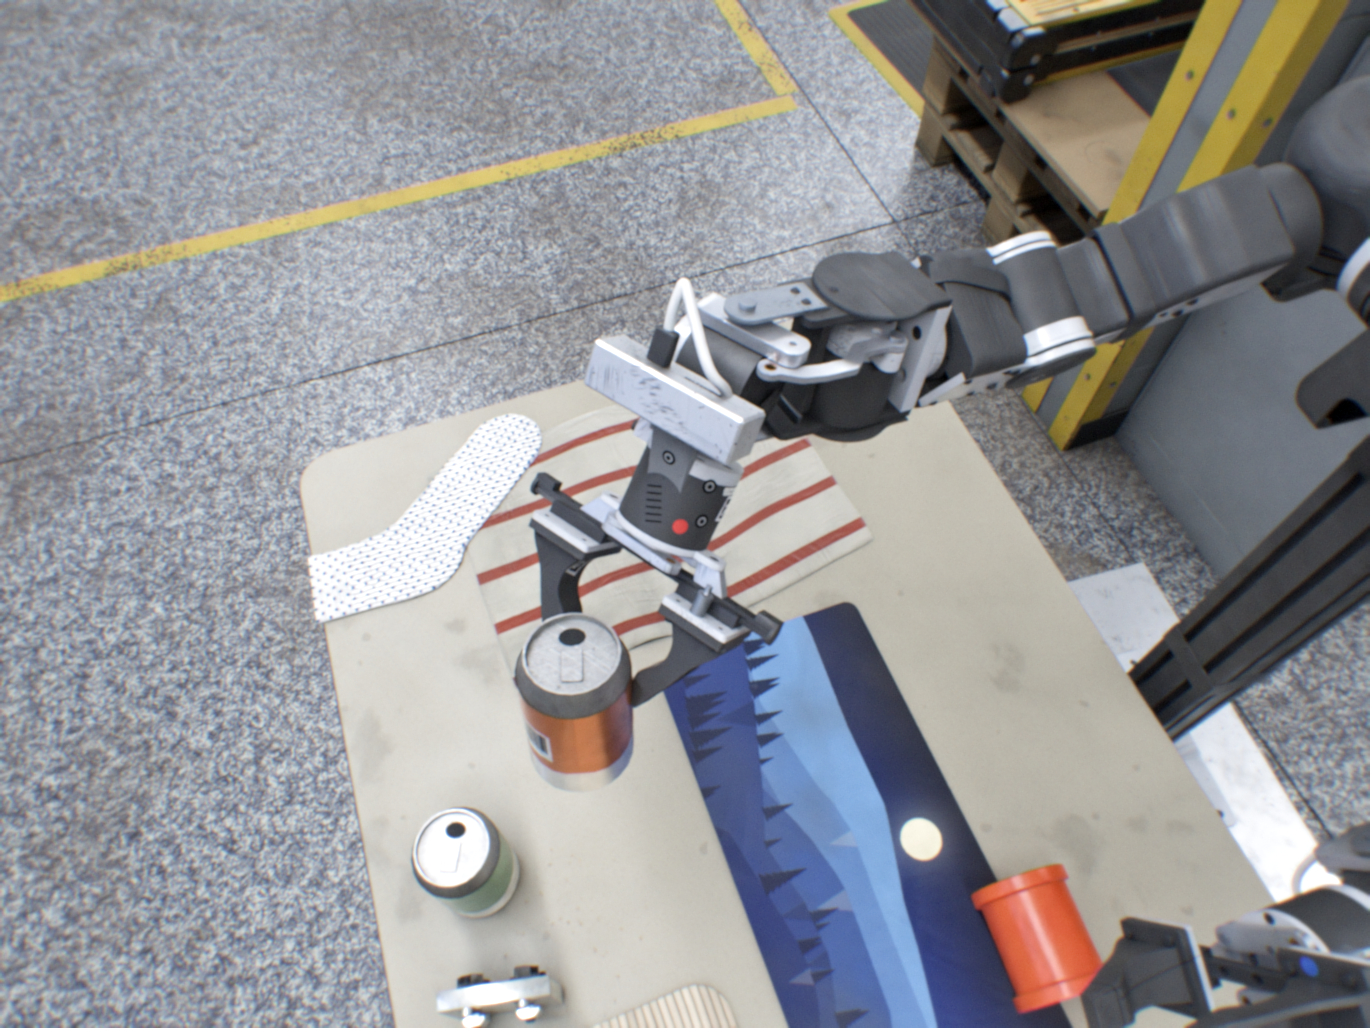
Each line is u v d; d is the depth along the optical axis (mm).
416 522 963
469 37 2695
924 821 799
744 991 736
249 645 1706
